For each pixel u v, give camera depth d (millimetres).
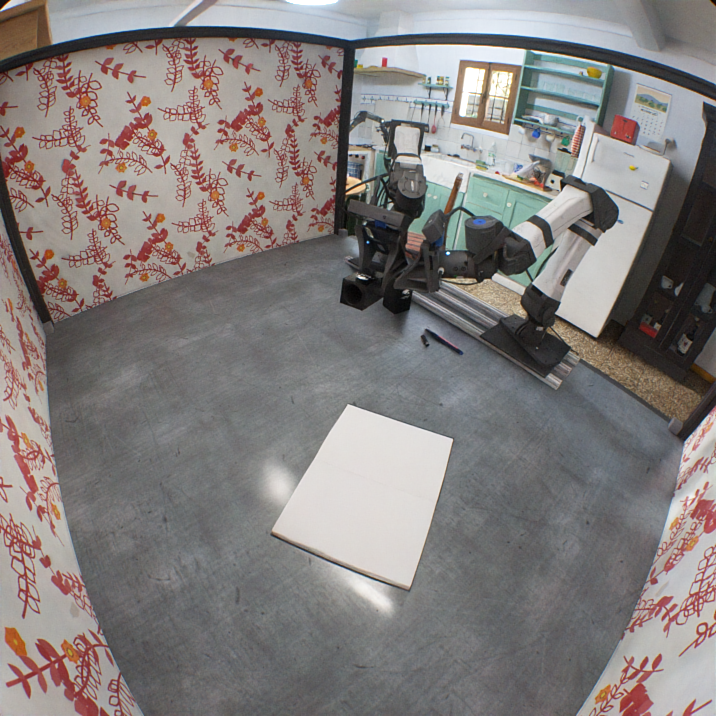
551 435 650
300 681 318
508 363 820
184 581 396
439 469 565
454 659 347
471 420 671
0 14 392
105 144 673
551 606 395
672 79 375
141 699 259
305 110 999
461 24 2475
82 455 519
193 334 816
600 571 429
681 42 1193
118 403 624
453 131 3197
